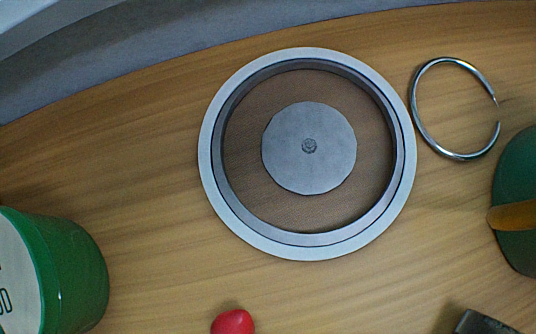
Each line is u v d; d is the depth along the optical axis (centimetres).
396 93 21.1
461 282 19.2
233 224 20.1
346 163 20.6
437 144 20.5
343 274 19.9
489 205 20.1
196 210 21.0
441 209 20.3
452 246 19.8
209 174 20.8
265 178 21.2
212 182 20.7
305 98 22.0
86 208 21.4
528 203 8.7
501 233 18.7
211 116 21.6
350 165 20.5
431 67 22.1
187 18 21.6
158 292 20.2
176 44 24.2
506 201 18.1
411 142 20.4
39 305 12.9
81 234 19.7
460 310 18.9
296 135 21.1
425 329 18.8
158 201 21.3
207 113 21.6
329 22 23.0
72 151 22.2
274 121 21.4
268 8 22.9
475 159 20.4
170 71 22.9
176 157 21.7
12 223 13.8
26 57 19.0
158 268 20.5
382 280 19.7
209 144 21.2
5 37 12.8
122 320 19.9
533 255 15.9
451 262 19.6
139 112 22.5
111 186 21.6
